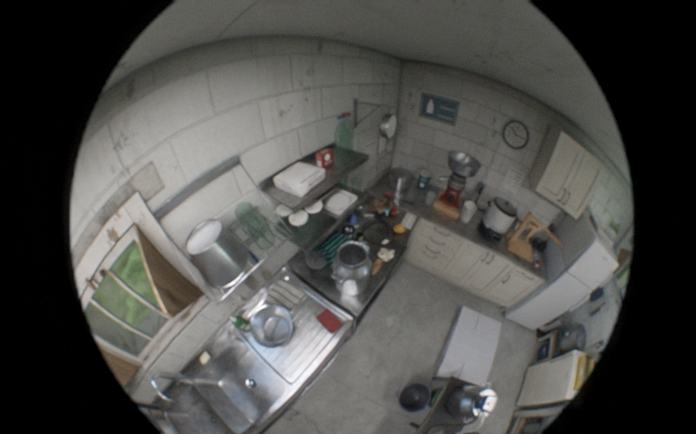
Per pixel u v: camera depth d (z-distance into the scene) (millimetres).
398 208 1762
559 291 909
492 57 421
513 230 1526
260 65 499
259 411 676
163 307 253
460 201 1726
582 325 590
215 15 131
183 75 279
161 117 293
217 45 303
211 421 467
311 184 794
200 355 696
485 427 649
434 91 1374
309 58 655
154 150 322
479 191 1646
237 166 665
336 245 1437
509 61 357
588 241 582
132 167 262
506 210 1256
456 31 308
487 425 660
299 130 867
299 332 957
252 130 646
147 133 271
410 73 1374
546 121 797
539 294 1117
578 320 765
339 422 997
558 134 654
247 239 869
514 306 1500
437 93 1368
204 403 571
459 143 1557
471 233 1509
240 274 569
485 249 1450
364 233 1532
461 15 187
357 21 386
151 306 415
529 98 803
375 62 1055
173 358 505
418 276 2198
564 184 788
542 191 992
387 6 244
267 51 478
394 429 913
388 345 1606
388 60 1164
